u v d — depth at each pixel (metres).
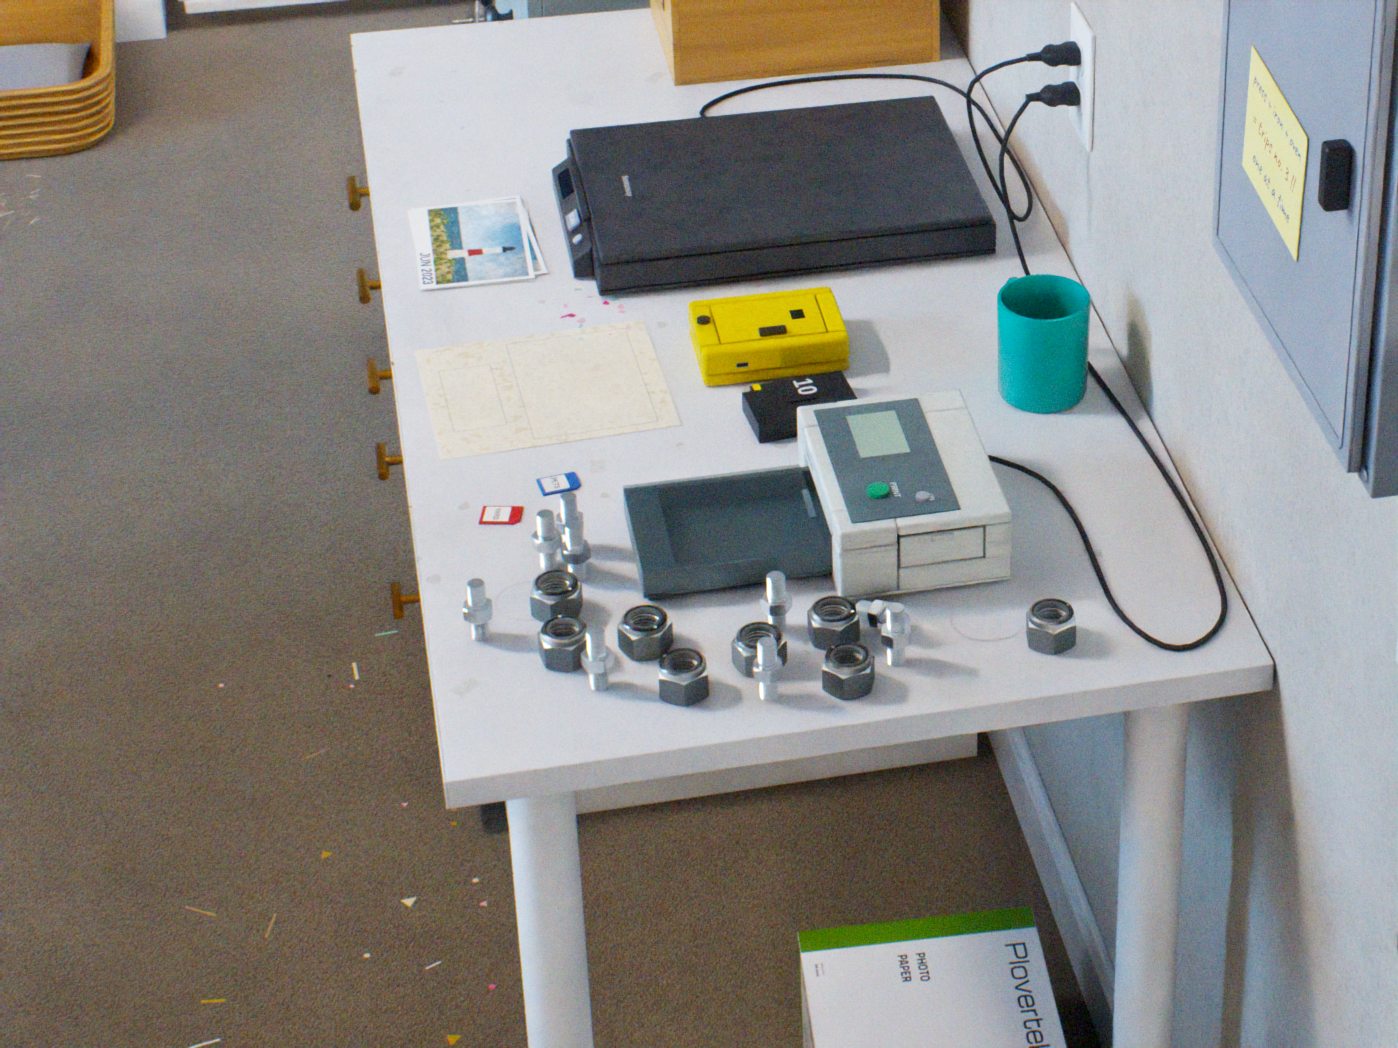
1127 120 2.607
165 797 3.328
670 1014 3.064
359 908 3.185
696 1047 3.026
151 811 3.308
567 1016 2.389
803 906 3.205
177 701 3.471
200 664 3.530
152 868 3.229
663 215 2.826
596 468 2.543
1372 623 2.103
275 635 3.580
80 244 4.350
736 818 3.322
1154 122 2.522
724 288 2.801
